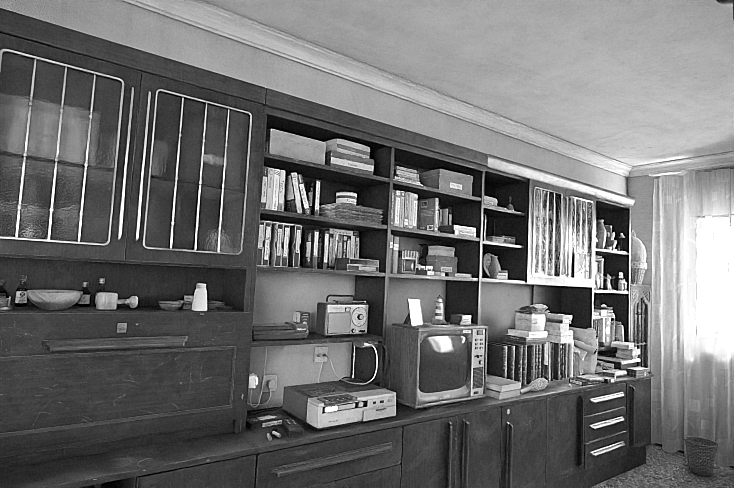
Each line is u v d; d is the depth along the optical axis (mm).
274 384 2293
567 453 3032
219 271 2164
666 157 4159
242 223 1944
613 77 2639
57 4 1839
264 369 2243
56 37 1575
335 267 2415
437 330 2422
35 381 1515
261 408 2285
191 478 1642
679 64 2449
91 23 1906
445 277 2676
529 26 2162
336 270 2240
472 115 3236
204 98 1870
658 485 3338
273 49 2366
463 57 2494
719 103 2923
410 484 2236
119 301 1767
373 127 2365
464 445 2450
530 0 1964
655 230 4285
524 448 2767
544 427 2892
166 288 2025
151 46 2040
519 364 3075
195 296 1890
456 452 2428
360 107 2701
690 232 3961
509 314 3445
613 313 3940
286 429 1968
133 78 1718
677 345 4070
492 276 3028
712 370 3857
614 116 3235
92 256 1622
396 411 2350
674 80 2637
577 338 3659
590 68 2545
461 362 2526
